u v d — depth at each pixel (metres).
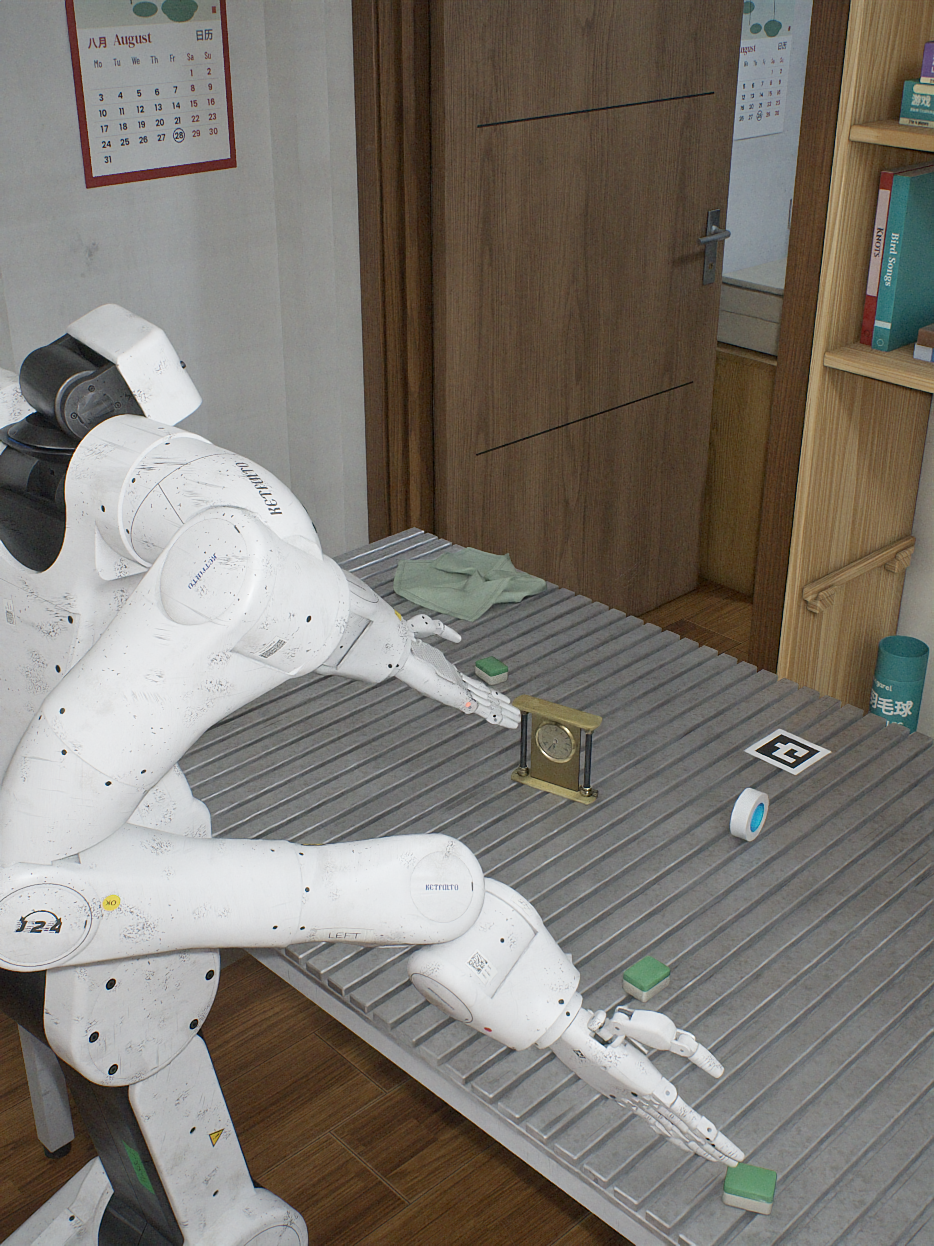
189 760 1.789
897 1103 1.287
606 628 2.108
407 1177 2.234
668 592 3.990
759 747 1.818
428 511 3.286
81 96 2.669
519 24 2.940
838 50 2.073
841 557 2.102
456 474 3.244
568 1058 1.182
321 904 1.088
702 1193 1.199
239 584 0.930
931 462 2.160
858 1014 1.406
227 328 3.062
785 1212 1.181
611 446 3.602
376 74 2.799
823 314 1.873
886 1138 1.267
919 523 2.207
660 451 3.751
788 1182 1.224
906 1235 1.176
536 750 1.728
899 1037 1.361
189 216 2.910
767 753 1.805
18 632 1.144
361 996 1.410
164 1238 1.456
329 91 2.924
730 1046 1.350
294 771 1.767
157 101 2.775
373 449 3.163
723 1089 1.318
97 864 1.004
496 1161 2.262
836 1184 1.218
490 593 2.176
